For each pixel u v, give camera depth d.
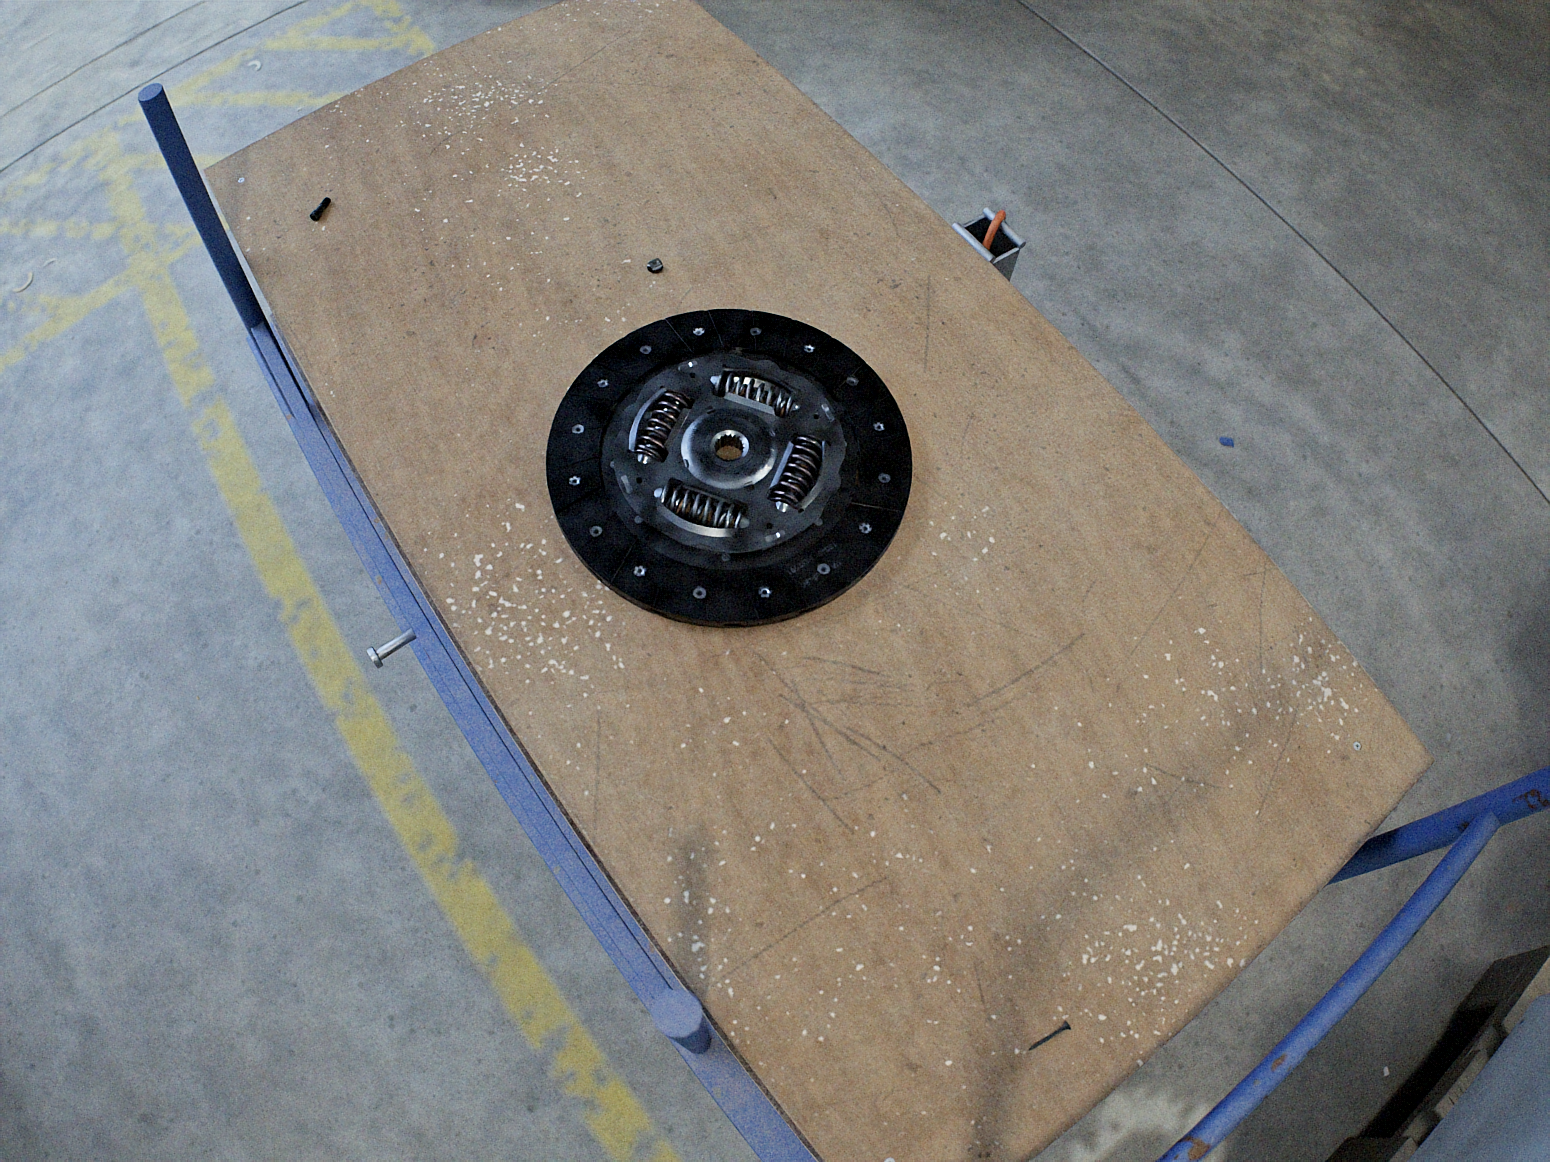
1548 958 1.043
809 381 0.886
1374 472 1.509
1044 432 0.892
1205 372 1.565
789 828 0.737
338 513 1.115
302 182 0.981
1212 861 0.739
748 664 0.788
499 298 0.922
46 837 1.149
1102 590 0.831
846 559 0.812
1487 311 1.695
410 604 0.894
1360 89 1.958
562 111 1.034
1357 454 1.521
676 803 0.740
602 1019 1.126
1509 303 1.713
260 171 0.988
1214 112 1.855
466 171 0.991
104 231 1.593
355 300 0.916
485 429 0.863
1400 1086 1.109
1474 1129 0.878
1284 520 1.459
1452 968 1.178
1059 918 0.717
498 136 1.015
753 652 0.793
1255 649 0.815
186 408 1.439
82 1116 0.998
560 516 0.814
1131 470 0.881
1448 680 1.362
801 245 0.966
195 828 1.179
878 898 0.719
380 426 0.859
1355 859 0.823
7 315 1.508
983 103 1.802
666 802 0.740
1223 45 1.966
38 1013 1.047
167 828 1.175
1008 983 0.696
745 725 0.768
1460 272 1.732
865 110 1.771
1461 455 1.540
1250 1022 1.150
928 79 1.822
